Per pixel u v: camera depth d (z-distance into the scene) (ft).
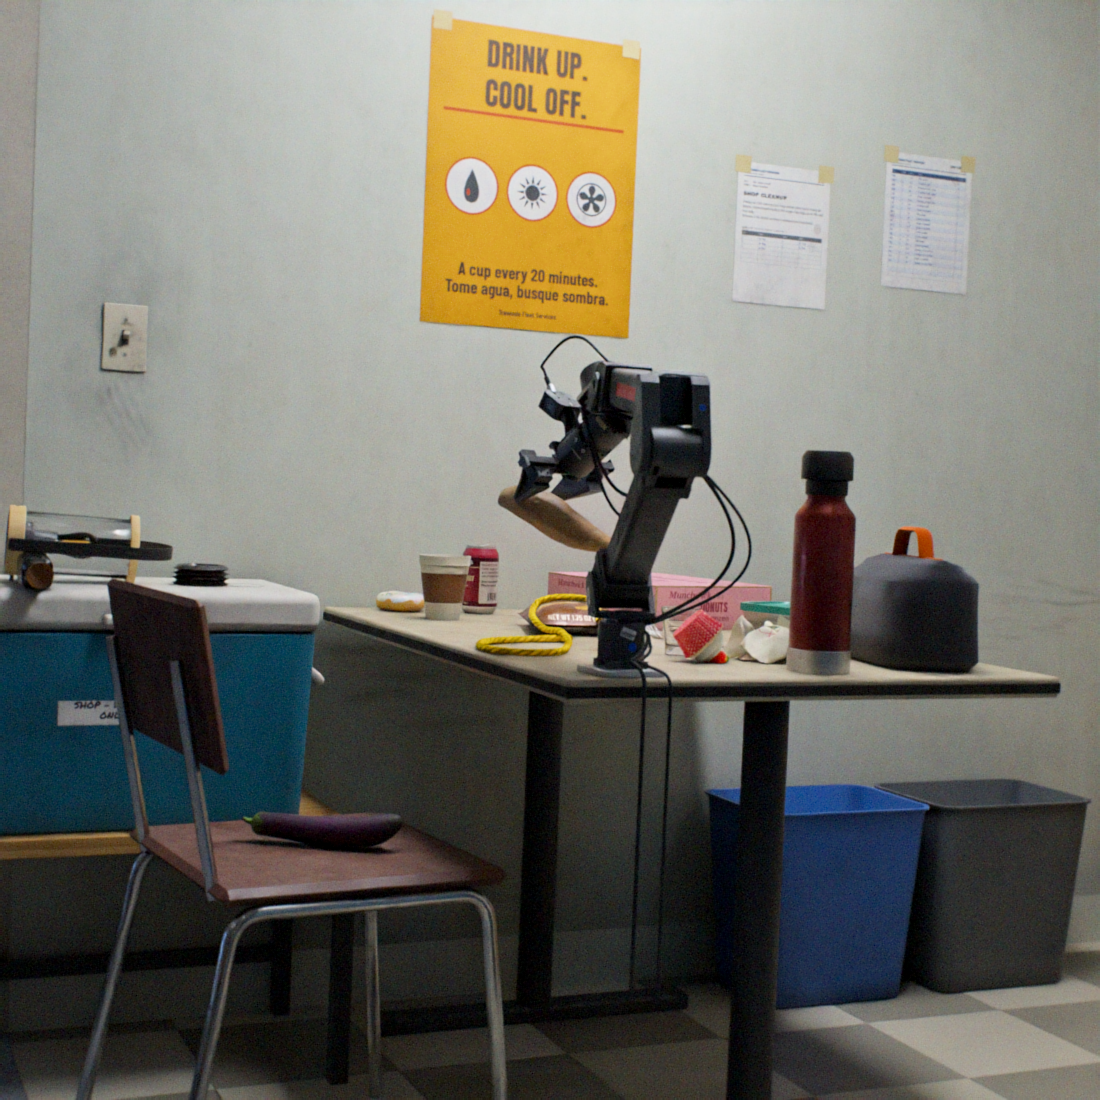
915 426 11.884
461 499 10.581
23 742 8.394
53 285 9.561
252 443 10.047
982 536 12.153
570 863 10.991
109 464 9.728
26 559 8.377
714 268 11.204
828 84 11.481
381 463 10.366
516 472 10.718
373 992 8.706
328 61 10.122
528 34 10.609
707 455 6.558
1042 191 12.221
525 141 10.634
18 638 8.342
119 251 9.695
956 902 11.133
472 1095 8.974
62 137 9.544
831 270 11.558
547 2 10.654
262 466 10.077
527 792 10.225
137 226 9.728
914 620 7.827
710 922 11.420
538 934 10.202
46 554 8.725
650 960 11.254
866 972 10.913
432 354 10.462
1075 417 12.431
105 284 9.673
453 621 9.555
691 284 11.143
